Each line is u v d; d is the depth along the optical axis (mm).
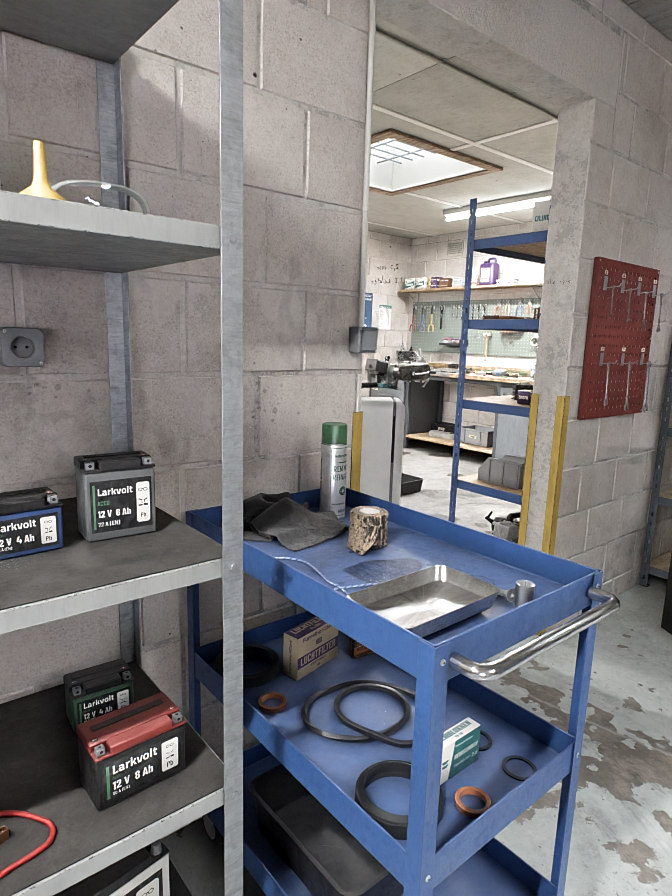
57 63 1059
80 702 1081
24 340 1066
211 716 1509
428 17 1655
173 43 1180
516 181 4596
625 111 2300
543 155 3940
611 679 2246
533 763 1112
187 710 1464
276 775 1394
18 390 1104
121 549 912
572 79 2047
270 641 1527
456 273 6887
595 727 1960
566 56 2004
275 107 1345
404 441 6901
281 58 1335
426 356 7367
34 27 980
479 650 837
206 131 1252
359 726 1170
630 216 2469
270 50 1315
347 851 1298
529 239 2496
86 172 1118
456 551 1261
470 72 2760
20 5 914
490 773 1083
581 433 2493
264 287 1410
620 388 2604
